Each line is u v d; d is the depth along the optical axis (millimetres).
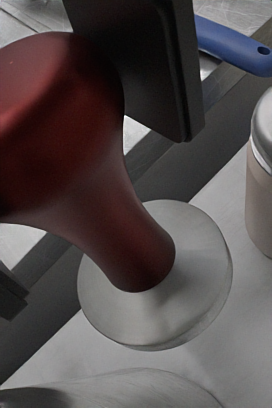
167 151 264
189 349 208
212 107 266
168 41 65
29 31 315
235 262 218
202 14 259
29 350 322
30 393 101
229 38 220
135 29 68
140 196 279
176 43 66
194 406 156
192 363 205
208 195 238
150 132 237
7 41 320
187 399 159
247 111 306
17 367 329
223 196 235
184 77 72
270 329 198
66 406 96
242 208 228
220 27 226
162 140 251
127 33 70
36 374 229
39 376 228
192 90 77
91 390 122
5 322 265
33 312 283
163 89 77
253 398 187
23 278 245
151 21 63
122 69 82
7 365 312
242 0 254
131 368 201
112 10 68
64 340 232
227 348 202
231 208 231
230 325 206
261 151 128
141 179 265
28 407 87
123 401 120
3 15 342
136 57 75
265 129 123
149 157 254
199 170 316
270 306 203
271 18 241
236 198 232
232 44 218
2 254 236
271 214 157
